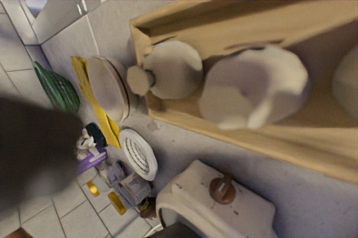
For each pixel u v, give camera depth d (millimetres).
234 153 181
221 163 203
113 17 222
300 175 140
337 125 103
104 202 554
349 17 80
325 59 93
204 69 152
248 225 142
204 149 214
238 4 110
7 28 546
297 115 116
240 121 80
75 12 293
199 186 178
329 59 92
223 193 150
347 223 131
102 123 450
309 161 105
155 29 172
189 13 130
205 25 133
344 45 86
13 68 581
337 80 79
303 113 113
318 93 102
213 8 121
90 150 614
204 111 93
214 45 135
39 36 570
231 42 125
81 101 561
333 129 105
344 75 71
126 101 215
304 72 82
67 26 357
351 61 71
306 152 114
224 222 145
